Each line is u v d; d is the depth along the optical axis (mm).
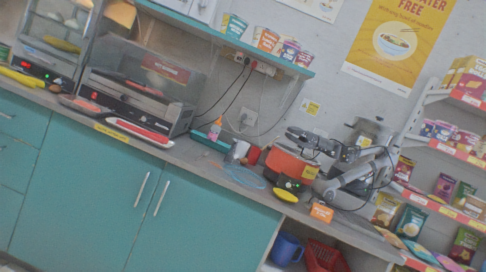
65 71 1468
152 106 1581
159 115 1436
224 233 1292
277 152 1476
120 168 1296
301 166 1427
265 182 1477
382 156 1389
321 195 1328
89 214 1335
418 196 1478
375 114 1750
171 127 1441
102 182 1311
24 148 1324
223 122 1832
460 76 1464
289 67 1428
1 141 1329
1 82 1275
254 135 1825
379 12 1681
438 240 1765
